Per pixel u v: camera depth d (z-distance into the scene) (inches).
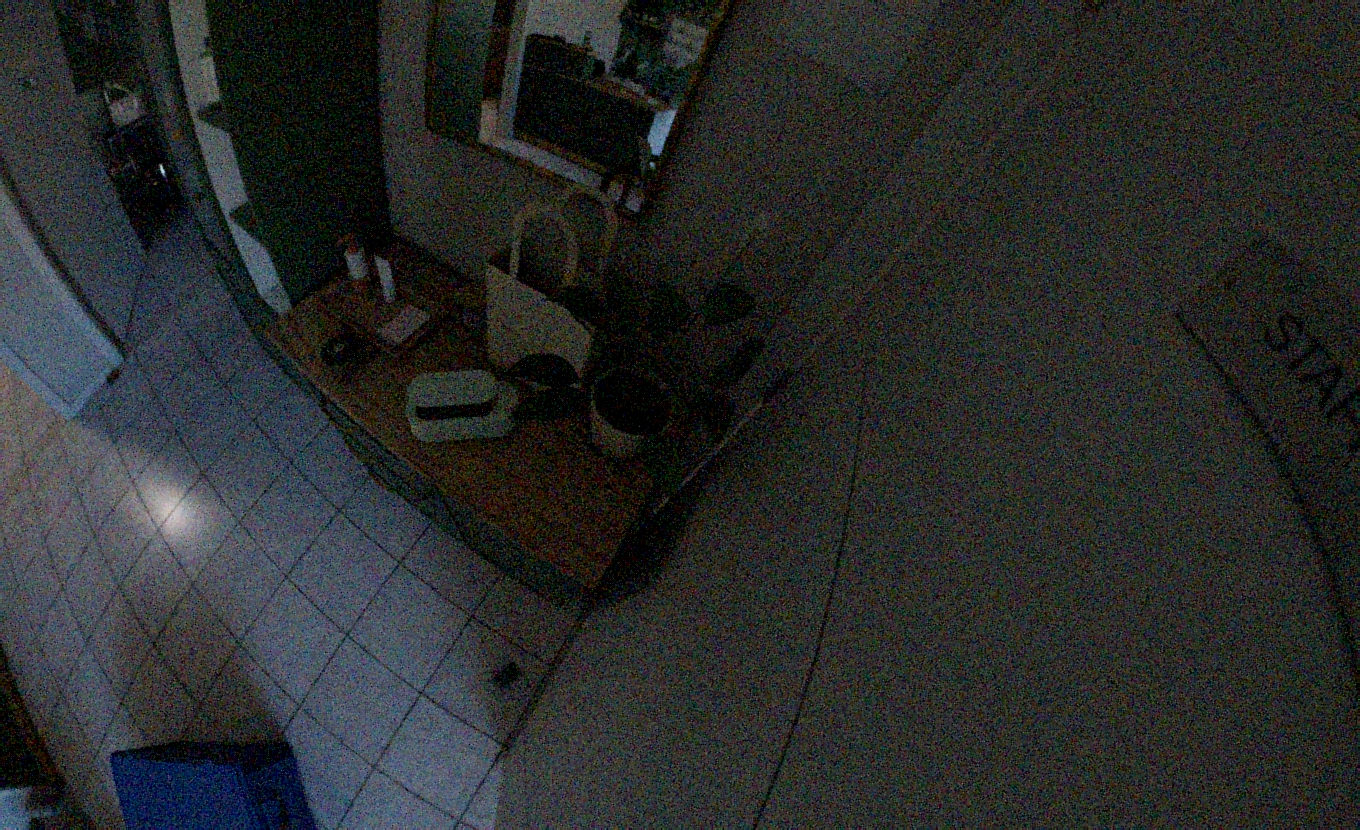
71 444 23.61
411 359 27.14
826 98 13.92
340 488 47.65
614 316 23.05
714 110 16.51
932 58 10.34
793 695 7.58
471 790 34.08
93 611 17.79
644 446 18.60
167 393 39.20
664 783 9.16
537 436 27.69
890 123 13.43
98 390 30.32
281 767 23.76
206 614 29.84
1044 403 5.41
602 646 29.90
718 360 28.92
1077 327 5.09
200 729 21.40
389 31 16.92
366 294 28.24
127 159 35.41
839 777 4.89
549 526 24.67
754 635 10.94
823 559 10.17
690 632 15.62
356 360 23.64
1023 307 6.95
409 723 36.03
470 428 24.59
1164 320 3.09
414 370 26.79
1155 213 3.33
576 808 12.48
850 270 19.33
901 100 12.42
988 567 5.06
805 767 5.70
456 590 47.43
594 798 11.94
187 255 51.44
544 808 15.38
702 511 27.19
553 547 24.05
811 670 7.75
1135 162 3.78
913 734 4.34
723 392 30.42
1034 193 7.62
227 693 26.37
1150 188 3.42
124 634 20.22
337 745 30.46
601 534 25.58
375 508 48.51
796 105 14.76
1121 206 4.25
